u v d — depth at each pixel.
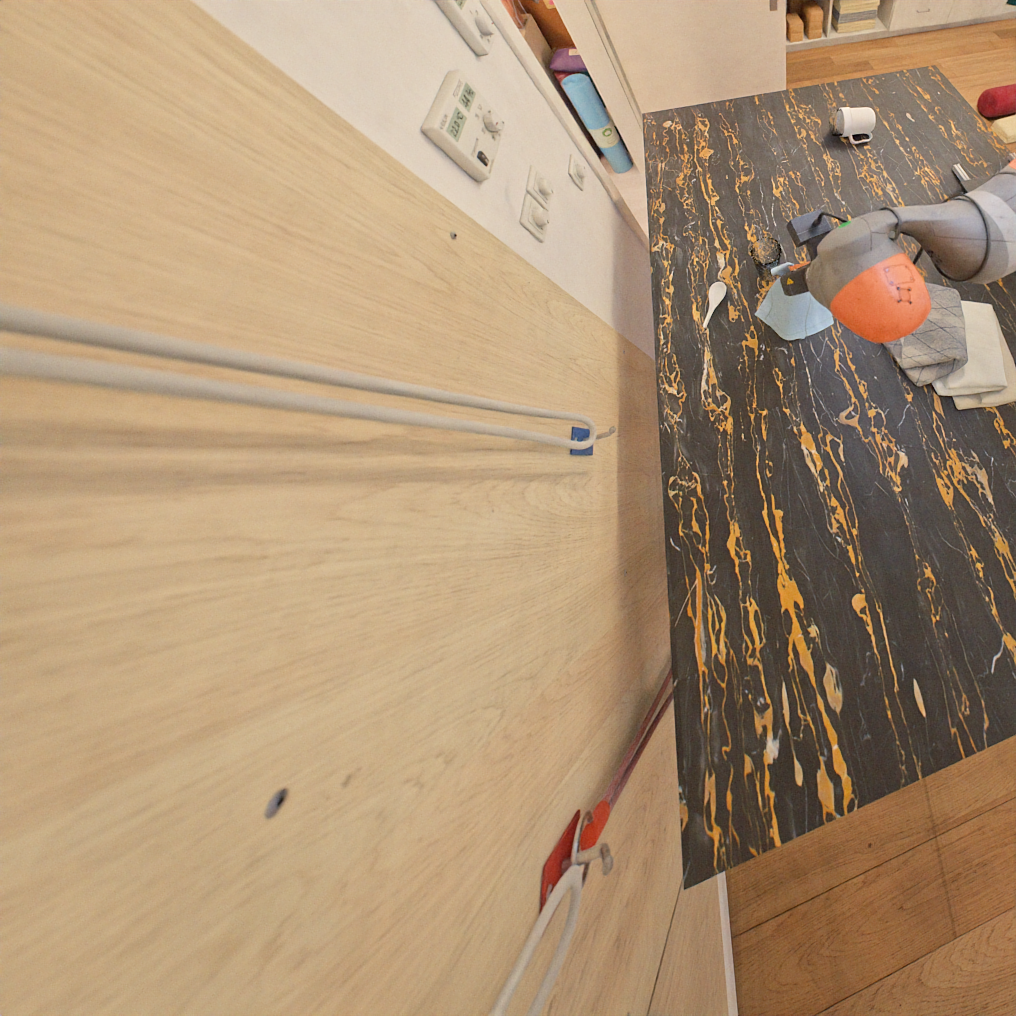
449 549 0.416
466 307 0.518
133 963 0.195
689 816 0.525
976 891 0.979
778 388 0.851
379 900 0.295
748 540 0.697
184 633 0.232
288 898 0.250
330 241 0.364
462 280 0.522
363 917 0.283
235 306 0.287
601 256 1.122
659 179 1.225
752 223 1.120
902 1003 0.895
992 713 0.577
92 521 0.210
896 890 0.980
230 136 0.307
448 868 0.347
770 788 0.538
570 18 1.625
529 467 0.573
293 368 0.275
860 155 1.286
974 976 0.913
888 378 0.863
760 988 0.906
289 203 0.337
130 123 0.256
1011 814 1.046
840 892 0.979
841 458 0.772
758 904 0.969
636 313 1.333
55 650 0.192
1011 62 3.210
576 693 0.567
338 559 0.316
